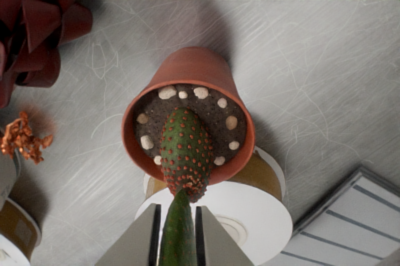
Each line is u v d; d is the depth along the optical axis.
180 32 0.184
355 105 0.207
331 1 0.164
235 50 0.189
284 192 0.260
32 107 0.222
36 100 0.217
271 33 0.181
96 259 0.350
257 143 0.232
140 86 0.208
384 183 0.248
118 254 0.086
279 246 0.239
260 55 0.190
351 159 0.237
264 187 0.213
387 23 0.167
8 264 0.305
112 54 0.194
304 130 0.223
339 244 0.291
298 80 0.199
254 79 0.201
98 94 0.213
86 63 0.198
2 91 0.150
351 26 0.172
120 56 0.195
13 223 0.285
